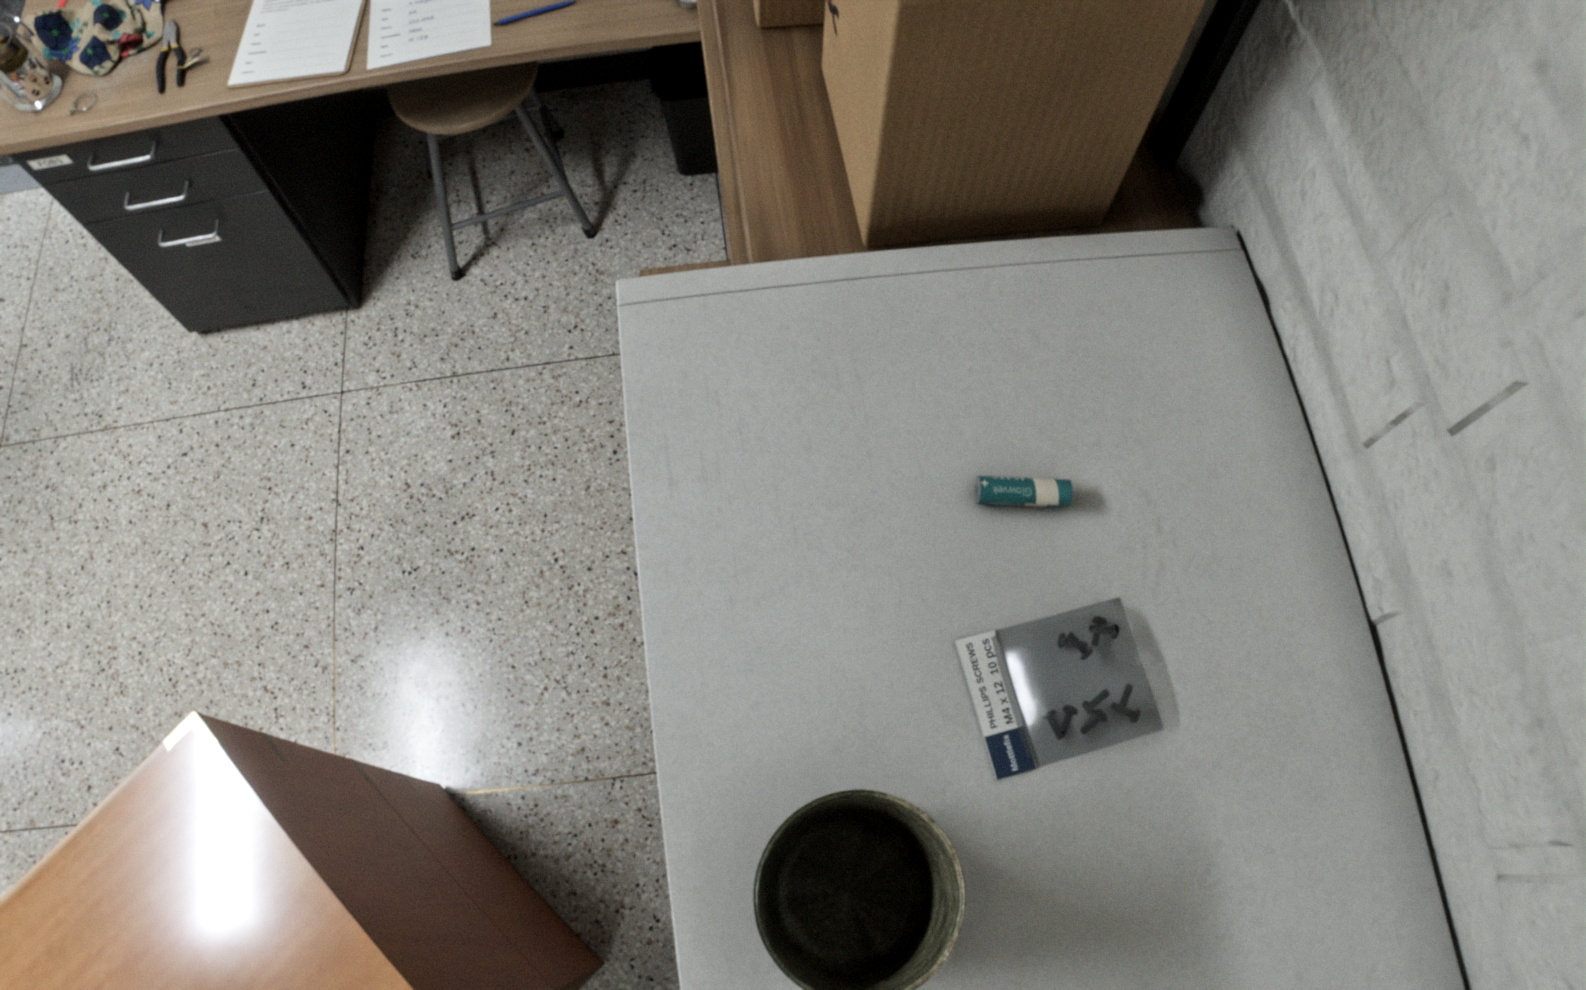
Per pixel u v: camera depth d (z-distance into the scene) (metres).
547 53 1.556
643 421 0.525
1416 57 0.395
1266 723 0.471
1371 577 0.489
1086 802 0.458
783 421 0.526
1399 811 0.455
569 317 2.221
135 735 1.875
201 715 1.019
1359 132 0.447
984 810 0.457
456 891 1.336
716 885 0.444
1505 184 0.359
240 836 0.966
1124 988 0.427
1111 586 0.496
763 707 0.473
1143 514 0.509
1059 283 0.558
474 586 1.999
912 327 0.546
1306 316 0.527
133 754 1.861
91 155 1.577
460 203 2.335
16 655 1.928
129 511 2.048
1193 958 0.432
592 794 1.859
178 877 0.948
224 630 1.957
